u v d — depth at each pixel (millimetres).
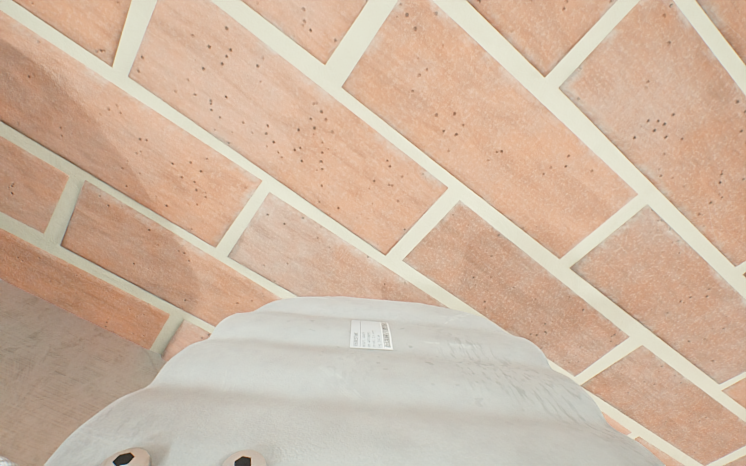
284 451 52
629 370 345
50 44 229
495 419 67
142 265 303
